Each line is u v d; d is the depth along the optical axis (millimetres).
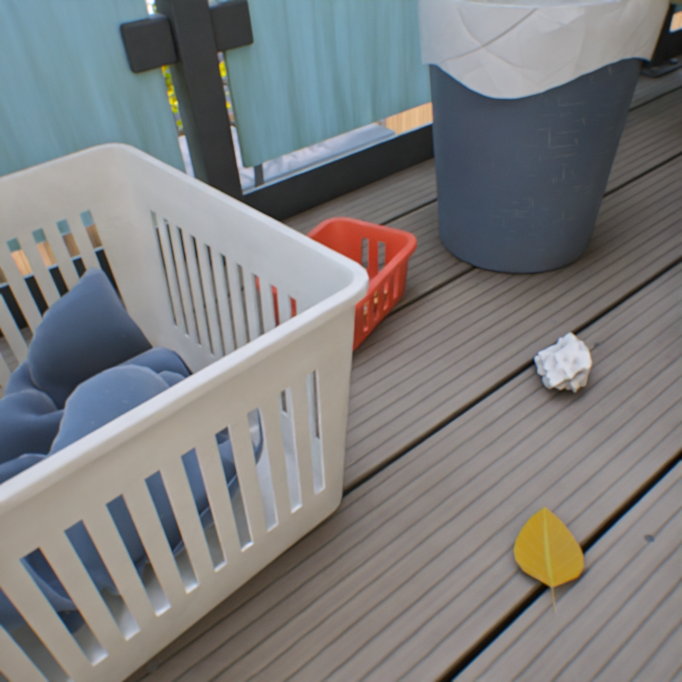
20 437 445
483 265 705
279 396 493
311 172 819
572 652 386
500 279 696
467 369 586
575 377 542
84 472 279
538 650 388
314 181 829
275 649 397
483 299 669
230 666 390
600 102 576
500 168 620
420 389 569
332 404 394
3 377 536
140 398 406
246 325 656
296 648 396
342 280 371
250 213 419
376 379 583
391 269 606
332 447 420
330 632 403
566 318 637
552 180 620
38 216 509
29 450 452
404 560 439
